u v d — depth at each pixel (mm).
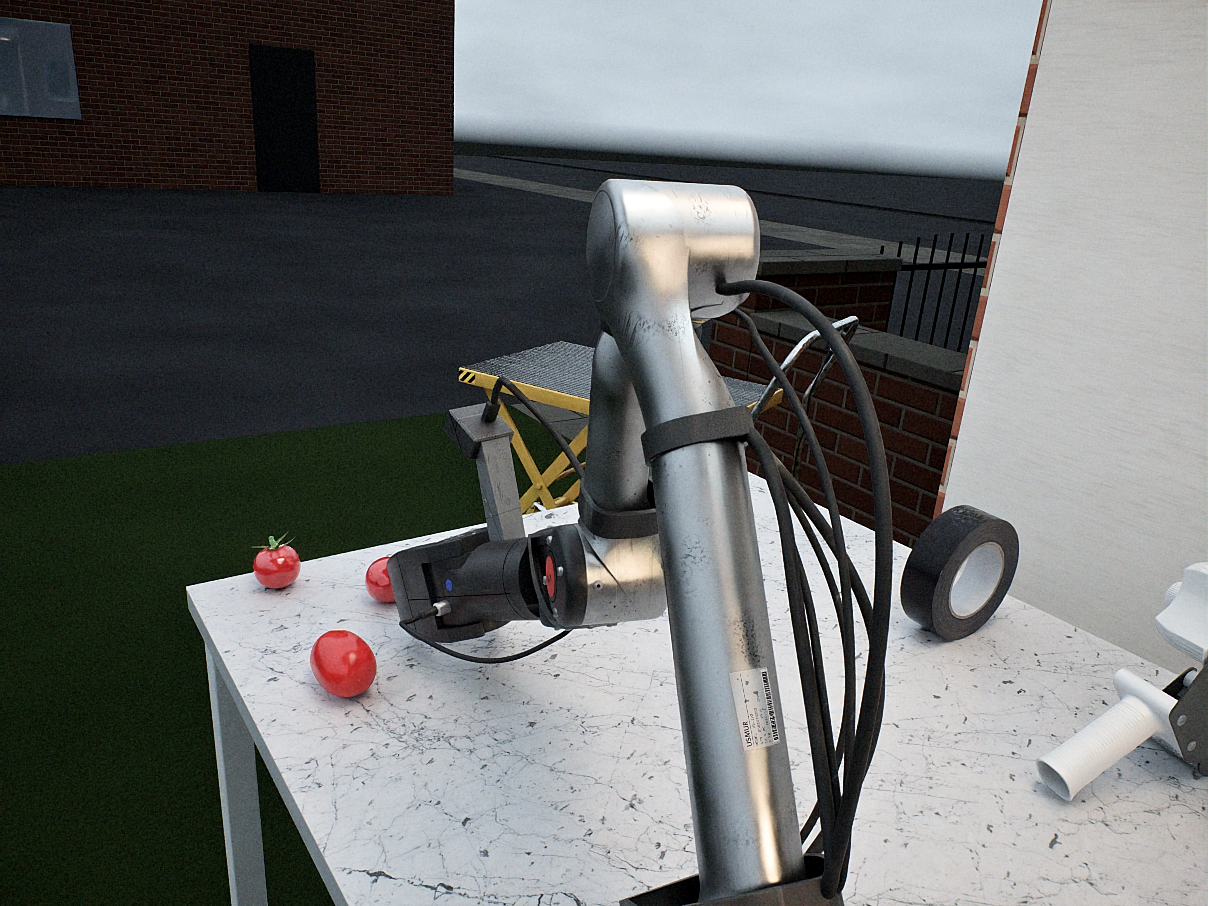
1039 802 669
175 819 1619
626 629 862
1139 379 1091
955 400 2472
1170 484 1078
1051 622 933
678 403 407
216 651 792
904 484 2657
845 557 356
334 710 715
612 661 809
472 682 764
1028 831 639
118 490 2958
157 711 1902
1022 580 1260
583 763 676
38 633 2146
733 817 363
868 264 3306
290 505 2938
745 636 381
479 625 726
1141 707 675
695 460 400
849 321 2019
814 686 363
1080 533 1180
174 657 2091
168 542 2633
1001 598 905
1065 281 1150
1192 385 1042
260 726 691
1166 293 1052
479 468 735
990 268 1235
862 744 333
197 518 2799
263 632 815
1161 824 655
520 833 604
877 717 435
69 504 2831
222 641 796
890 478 2698
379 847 584
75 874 1490
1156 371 1073
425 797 630
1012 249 1205
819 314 363
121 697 1938
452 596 723
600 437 529
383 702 729
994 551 882
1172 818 662
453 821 610
